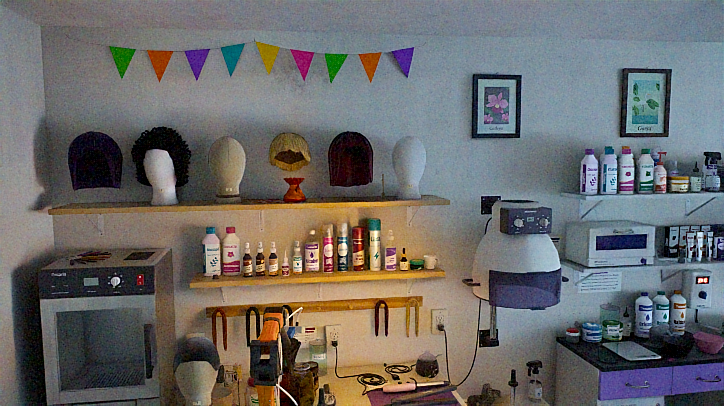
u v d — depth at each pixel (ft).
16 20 7.001
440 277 9.034
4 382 6.460
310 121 8.456
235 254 8.145
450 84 8.740
